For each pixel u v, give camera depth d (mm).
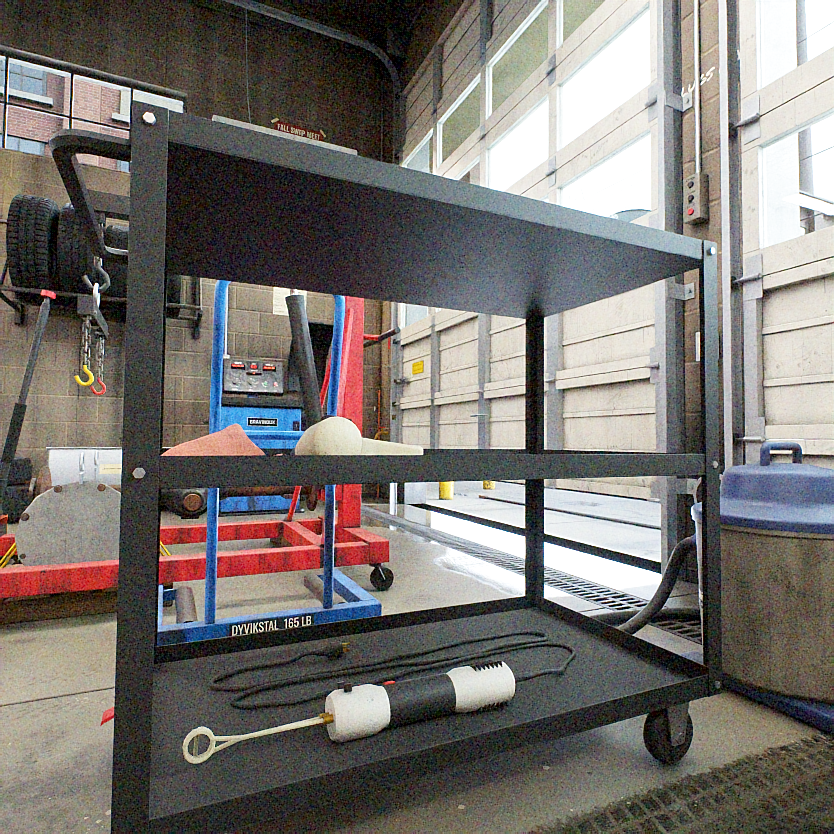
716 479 914
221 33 4696
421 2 4335
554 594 1930
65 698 1126
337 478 635
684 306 2167
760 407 1826
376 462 656
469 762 698
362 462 648
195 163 613
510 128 3222
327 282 1070
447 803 810
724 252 1893
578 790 843
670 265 949
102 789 835
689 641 1483
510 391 3134
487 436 3378
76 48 4226
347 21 5148
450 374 3874
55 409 4093
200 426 4524
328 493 1349
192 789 636
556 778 873
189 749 718
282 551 1795
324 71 5083
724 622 1177
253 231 811
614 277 1020
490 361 3382
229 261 949
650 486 2253
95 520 1671
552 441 2782
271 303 4806
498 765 907
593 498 5279
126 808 531
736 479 1213
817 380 1676
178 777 658
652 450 2243
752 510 1139
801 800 825
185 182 658
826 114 1666
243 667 960
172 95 4587
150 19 4458
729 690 1191
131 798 533
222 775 663
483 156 3472
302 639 1105
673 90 2233
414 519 3744
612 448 2450
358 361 2265
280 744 732
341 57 5160
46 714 1060
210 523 1230
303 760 696
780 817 787
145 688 541
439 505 4584
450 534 3169
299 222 776
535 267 966
